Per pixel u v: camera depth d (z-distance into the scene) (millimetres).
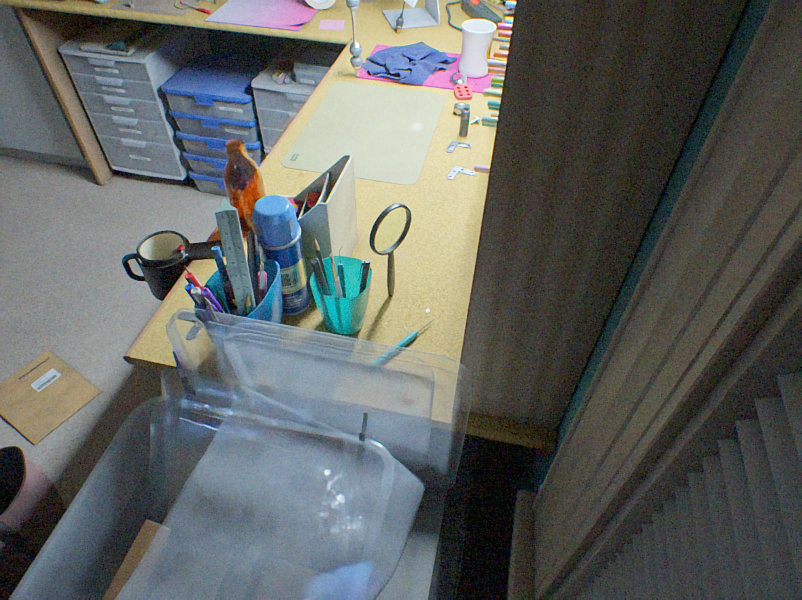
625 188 466
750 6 351
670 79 395
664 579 359
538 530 684
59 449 1530
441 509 794
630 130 429
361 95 1390
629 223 491
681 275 348
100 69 2008
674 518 364
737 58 358
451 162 1196
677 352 337
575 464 548
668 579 358
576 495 521
